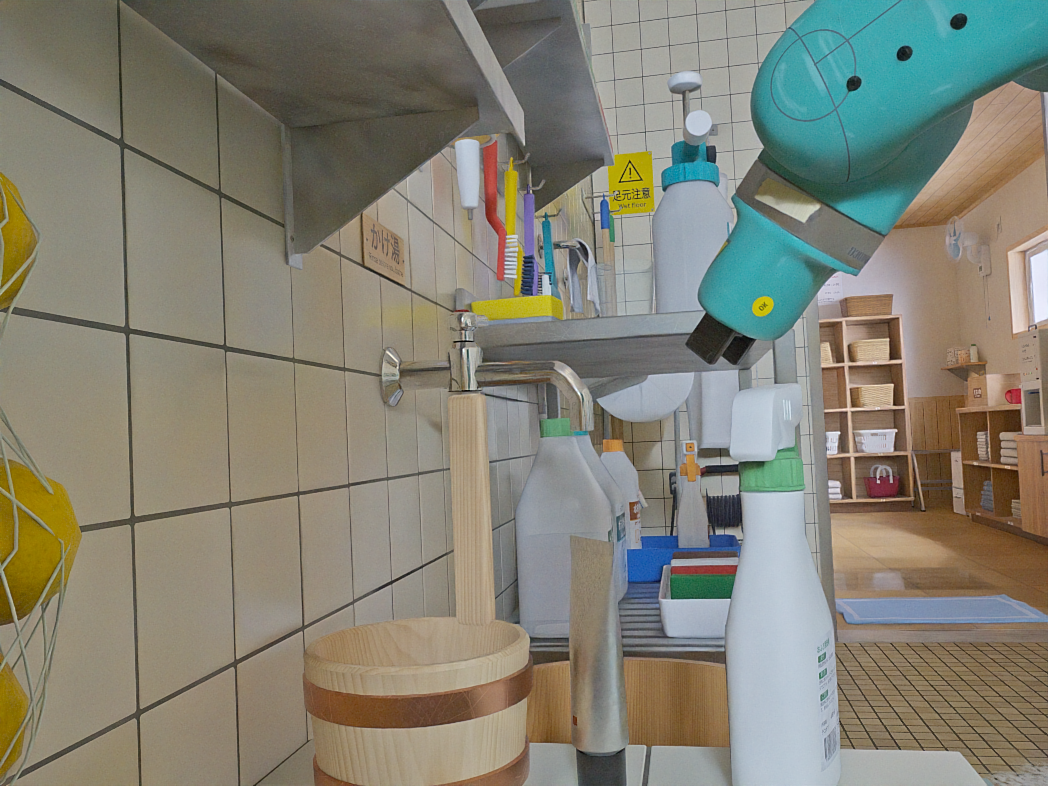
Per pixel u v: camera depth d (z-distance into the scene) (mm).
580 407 817
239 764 552
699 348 478
